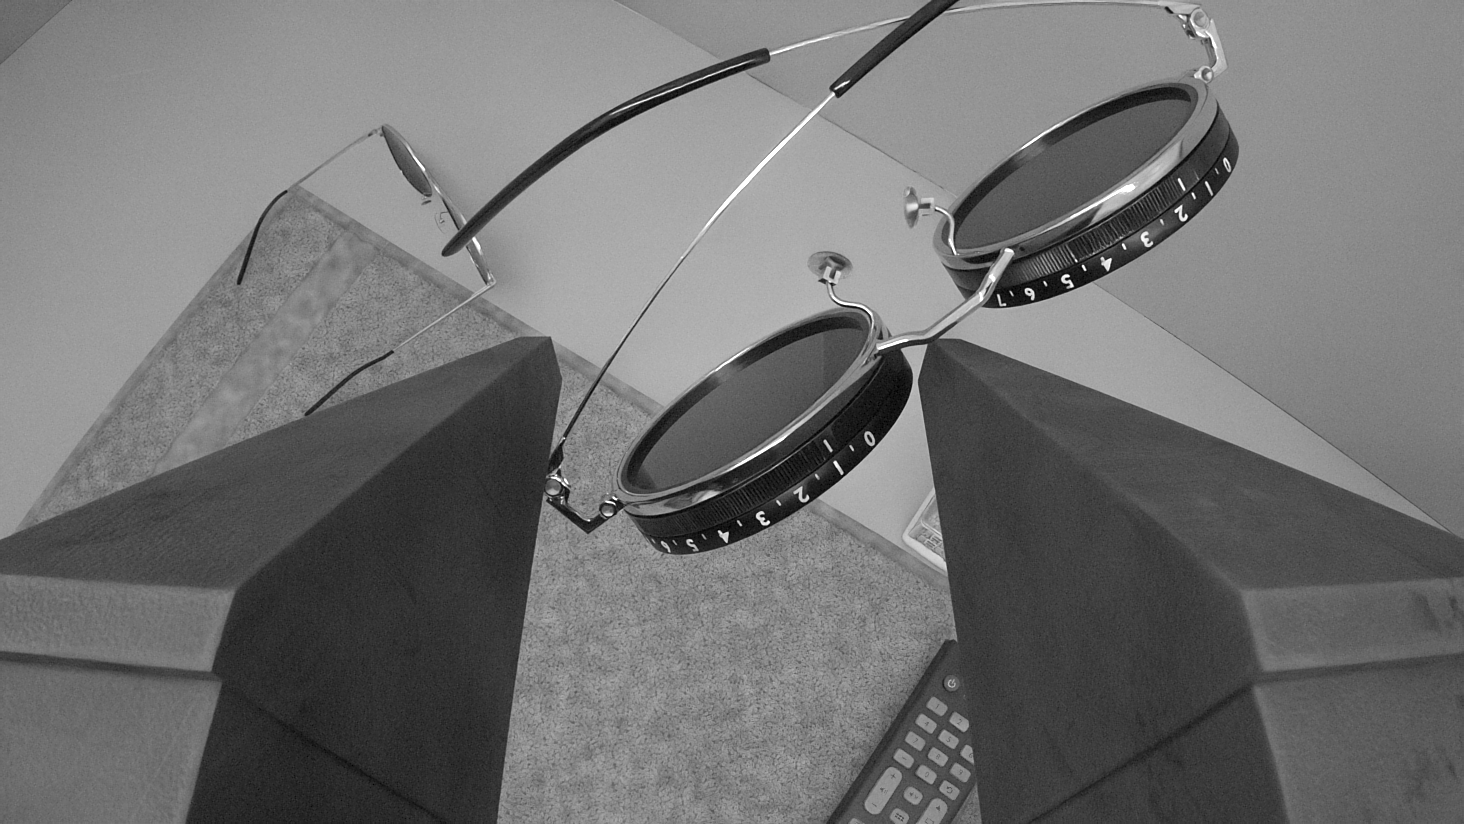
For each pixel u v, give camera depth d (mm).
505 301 505
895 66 485
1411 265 371
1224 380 520
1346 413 480
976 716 103
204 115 538
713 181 542
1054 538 78
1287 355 475
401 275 501
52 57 551
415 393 94
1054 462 79
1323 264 407
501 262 513
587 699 429
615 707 429
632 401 484
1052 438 79
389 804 67
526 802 410
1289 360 478
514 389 110
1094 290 535
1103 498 67
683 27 570
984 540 102
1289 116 354
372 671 65
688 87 120
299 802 52
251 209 515
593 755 420
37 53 551
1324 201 377
